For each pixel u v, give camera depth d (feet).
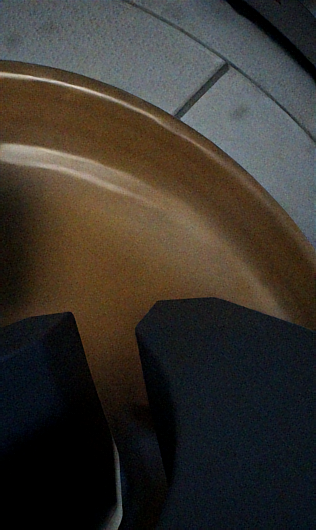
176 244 0.450
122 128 0.329
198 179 0.397
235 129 0.993
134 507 0.443
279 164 1.128
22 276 0.400
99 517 0.196
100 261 0.442
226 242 0.457
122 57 0.737
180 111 0.943
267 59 0.725
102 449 0.243
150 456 0.500
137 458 0.499
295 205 1.338
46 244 0.395
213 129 0.998
